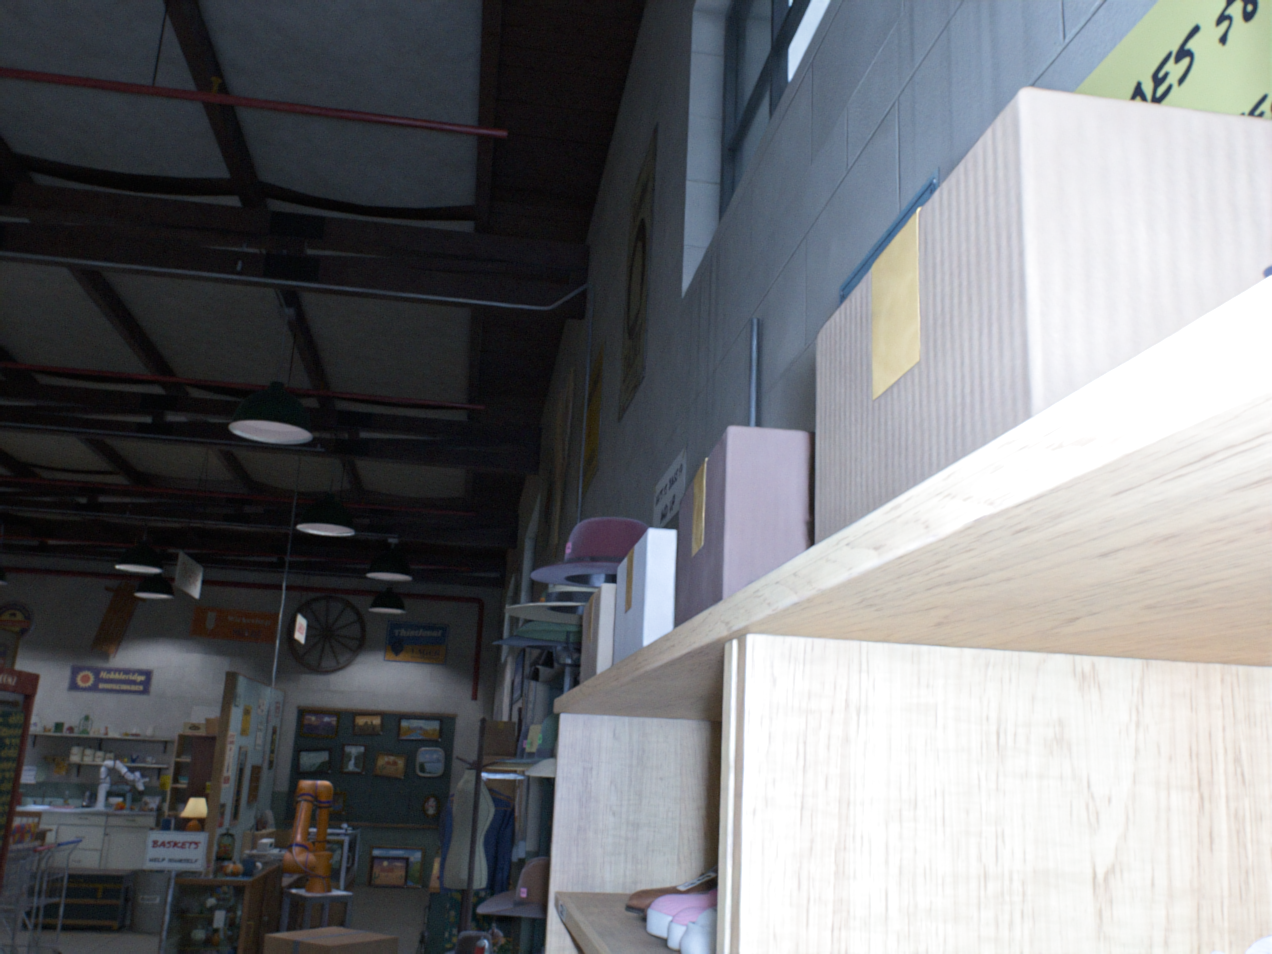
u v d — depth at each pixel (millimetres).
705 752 1550
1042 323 324
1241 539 302
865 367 465
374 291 5999
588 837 1499
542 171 5839
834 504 492
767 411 2045
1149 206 339
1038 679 572
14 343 8657
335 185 5933
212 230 5983
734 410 2315
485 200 5843
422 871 15965
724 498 686
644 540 1020
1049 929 543
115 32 4793
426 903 14272
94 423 9142
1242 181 346
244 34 4753
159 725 15980
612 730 1537
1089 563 343
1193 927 554
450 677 16759
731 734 571
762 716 546
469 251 6150
